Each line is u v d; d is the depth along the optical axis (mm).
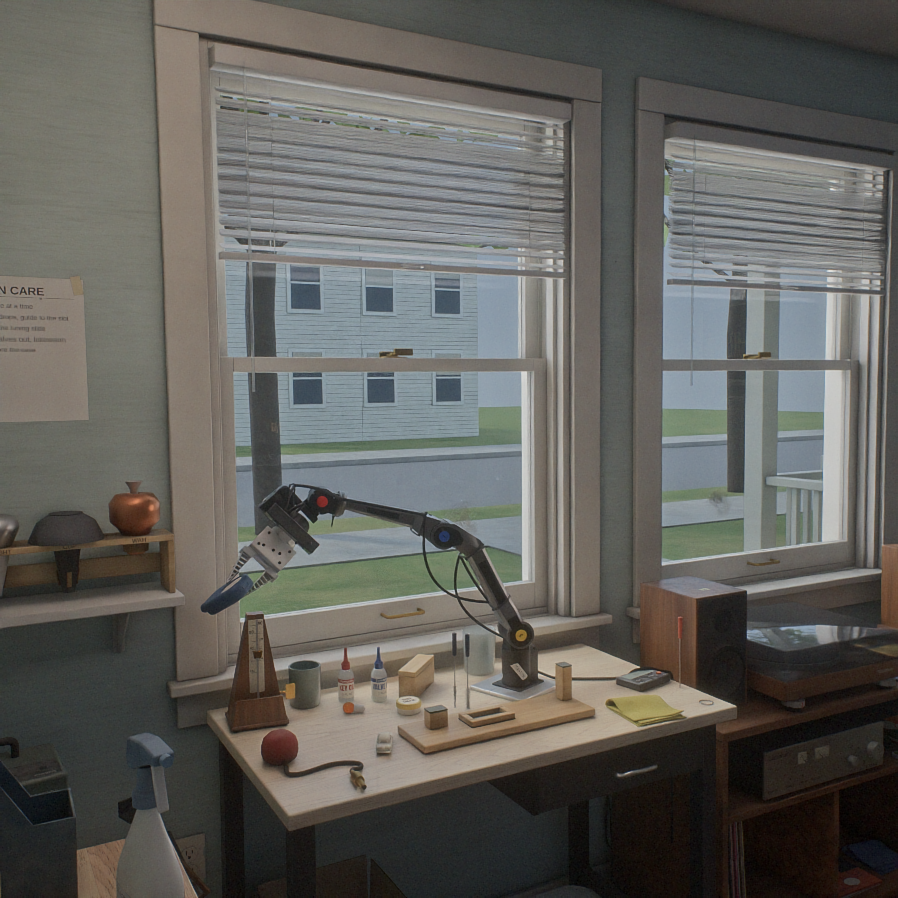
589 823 2481
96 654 1846
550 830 2419
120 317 1831
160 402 1877
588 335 2366
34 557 1781
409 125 2097
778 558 2865
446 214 2143
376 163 2059
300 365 2081
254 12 1906
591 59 2342
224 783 1886
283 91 2069
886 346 2936
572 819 2351
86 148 1785
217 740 1975
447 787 1581
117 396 1837
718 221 2559
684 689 2012
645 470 2483
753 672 2264
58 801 1252
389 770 1605
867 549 3004
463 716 1778
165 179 1841
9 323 1737
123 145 1817
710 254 2564
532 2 2249
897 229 2920
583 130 2321
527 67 2229
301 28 1955
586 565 2405
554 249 2298
